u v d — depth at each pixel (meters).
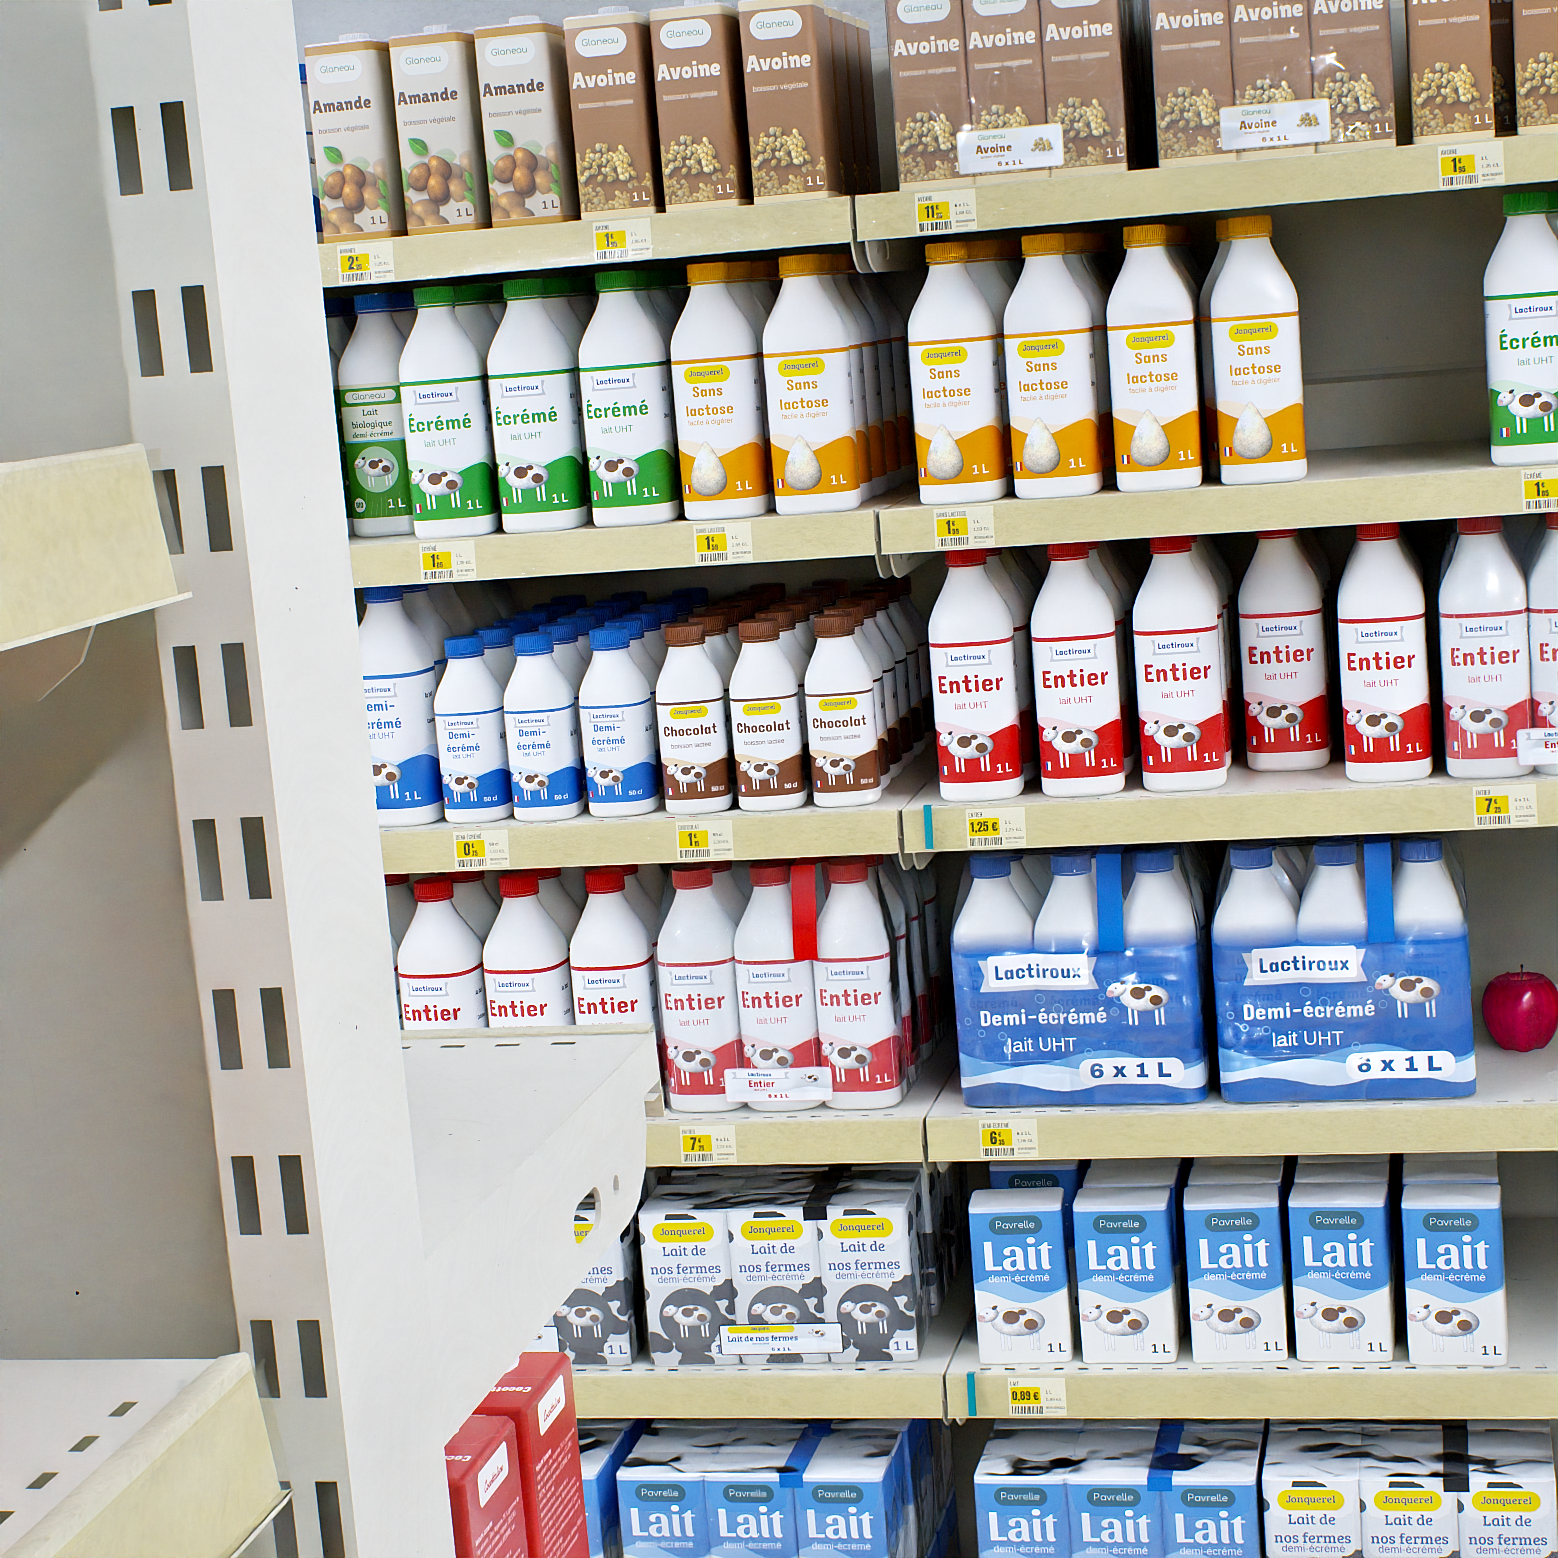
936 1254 3.241
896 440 3.239
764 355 2.954
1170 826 2.907
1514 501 2.787
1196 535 3.023
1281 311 2.842
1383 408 3.287
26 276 0.915
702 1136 3.065
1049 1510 3.030
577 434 3.049
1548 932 3.347
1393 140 2.796
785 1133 3.046
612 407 2.988
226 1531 0.830
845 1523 3.082
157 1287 0.964
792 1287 3.112
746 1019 3.081
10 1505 0.768
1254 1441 3.069
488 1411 1.243
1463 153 2.745
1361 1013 2.934
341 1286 0.888
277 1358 0.886
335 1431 0.886
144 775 0.935
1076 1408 3.029
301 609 0.882
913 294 3.373
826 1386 3.084
